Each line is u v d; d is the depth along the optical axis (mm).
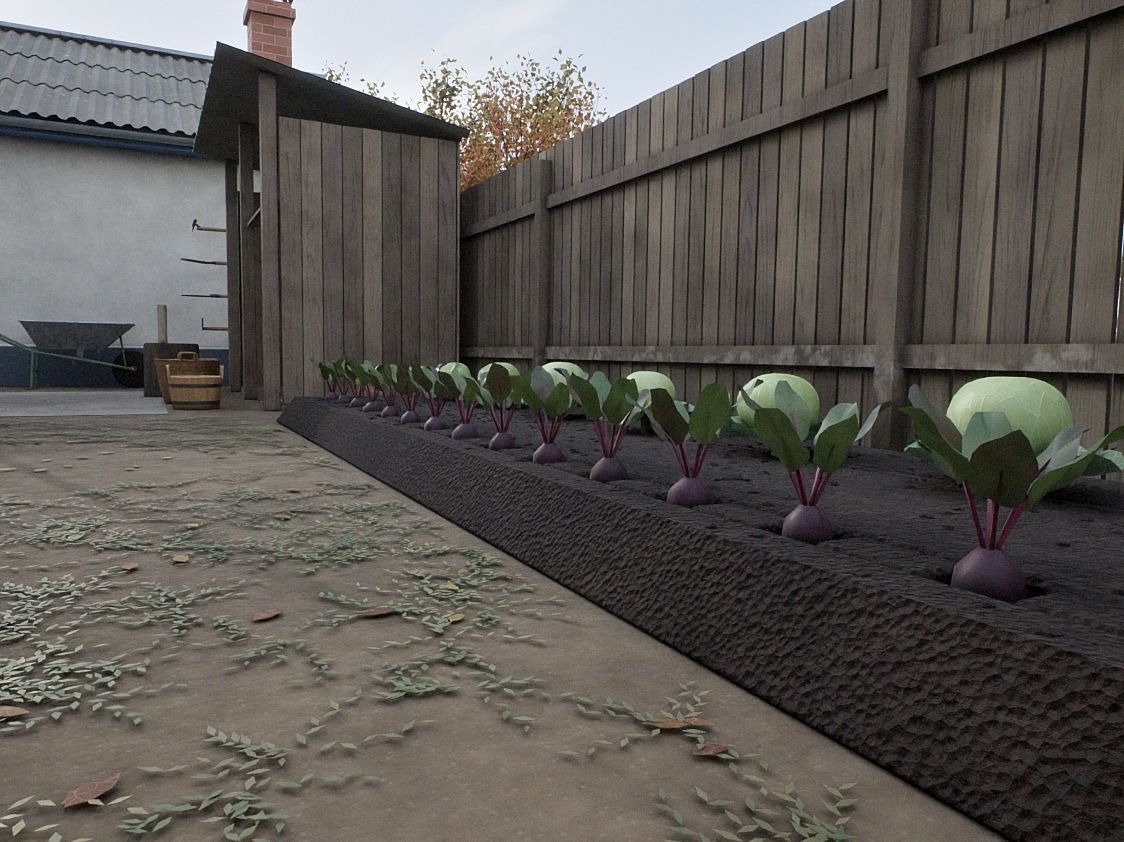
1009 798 649
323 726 816
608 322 4052
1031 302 2110
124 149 7967
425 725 822
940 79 2333
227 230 7127
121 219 8005
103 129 7535
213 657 995
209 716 835
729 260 3198
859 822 661
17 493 2088
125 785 701
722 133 3170
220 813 661
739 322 3154
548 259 4611
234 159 7090
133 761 742
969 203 2261
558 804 681
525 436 2406
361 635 1080
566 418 3110
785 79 2894
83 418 4331
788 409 1195
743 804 685
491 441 2127
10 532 1649
